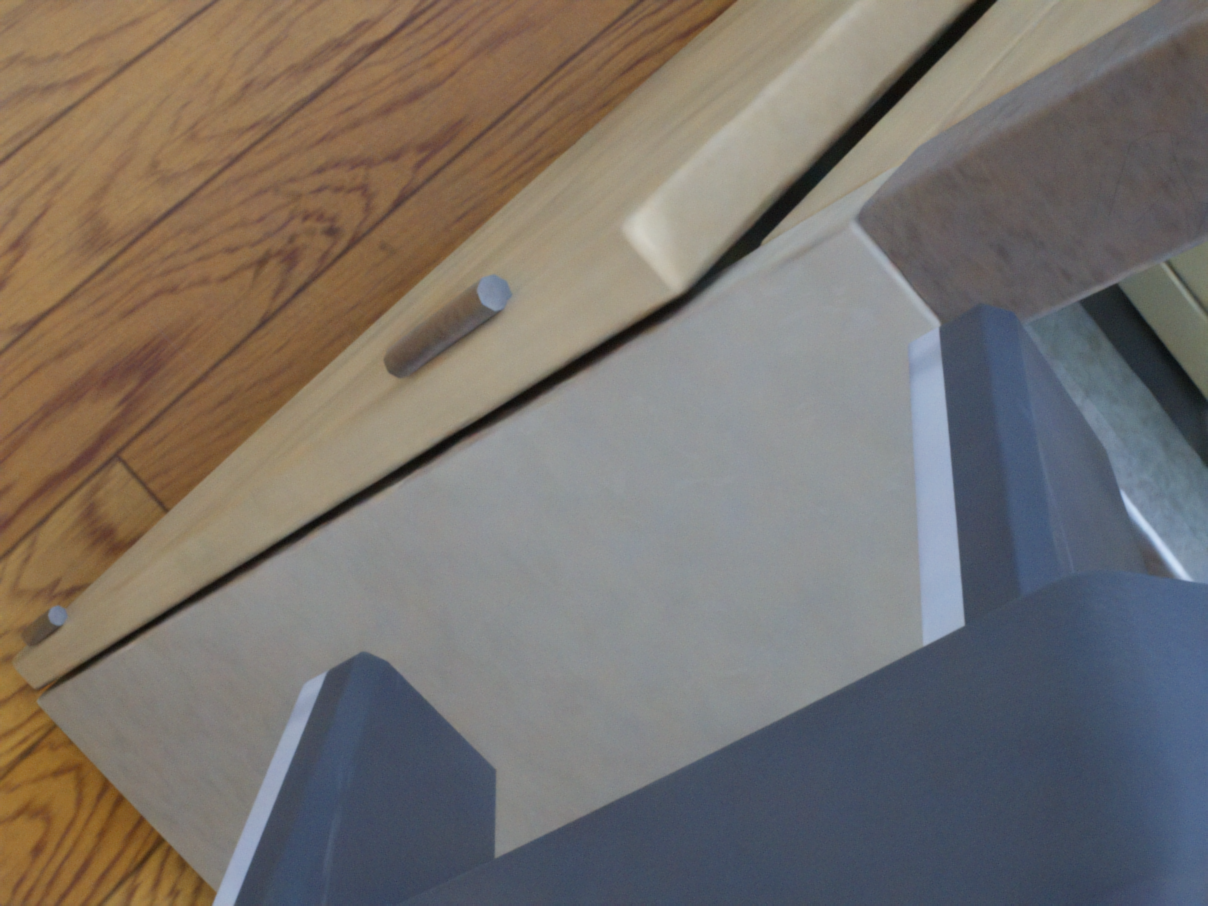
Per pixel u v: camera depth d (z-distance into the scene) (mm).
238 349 1005
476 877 112
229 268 1014
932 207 301
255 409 1002
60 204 977
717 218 366
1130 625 95
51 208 974
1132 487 319
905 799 95
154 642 666
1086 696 92
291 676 603
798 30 457
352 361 738
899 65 399
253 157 1036
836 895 93
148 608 653
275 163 1041
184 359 990
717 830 102
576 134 1138
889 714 100
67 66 996
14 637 914
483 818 183
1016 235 294
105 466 956
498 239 692
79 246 977
